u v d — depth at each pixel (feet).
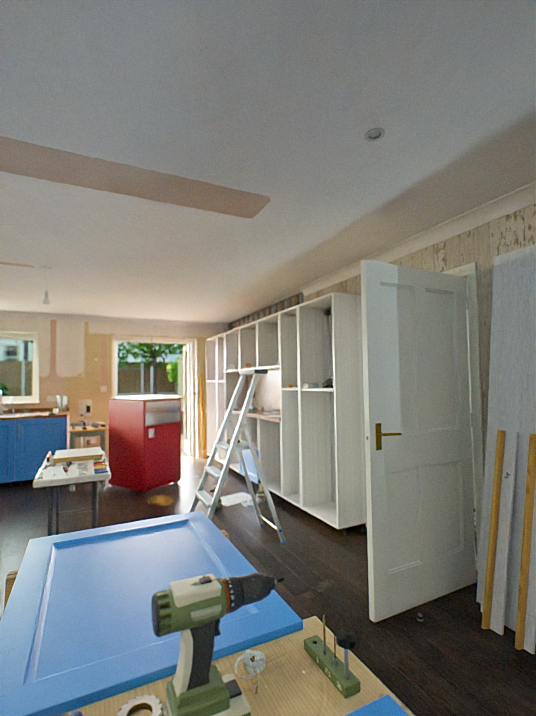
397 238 9.353
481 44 3.957
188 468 19.098
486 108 4.896
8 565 9.084
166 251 10.022
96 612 2.879
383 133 5.341
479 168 6.292
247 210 7.700
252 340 17.267
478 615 6.889
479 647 6.069
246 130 5.252
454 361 8.009
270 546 9.909
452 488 7.813
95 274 12.018
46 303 11.151
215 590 1.914
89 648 2.488
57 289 13.830
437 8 3.565
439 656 5.886
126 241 9.275
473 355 8.037
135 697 2.086
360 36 3.843
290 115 4.969
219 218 8.056
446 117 5.053
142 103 4.716
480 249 7.940
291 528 11.100
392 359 7.205
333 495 12.461
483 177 6.576
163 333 21.002
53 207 7.440
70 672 2.245
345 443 10.549
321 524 11.373
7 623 2.715
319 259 10.876
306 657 2.423
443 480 7.701
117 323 19.974
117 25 3.685
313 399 12.396
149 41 3.863
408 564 7.138
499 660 5.783
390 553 6.975
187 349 22.625
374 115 4.993
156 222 8.207
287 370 13.512
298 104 4.774
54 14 3.566
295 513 12.355
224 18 3.631
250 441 9.951
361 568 8.676
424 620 6.770
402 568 7.060
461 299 8.135
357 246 9.868
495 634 6.371
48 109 4.793
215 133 5.305
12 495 14.873
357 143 5.578
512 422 6.894
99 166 6.065
